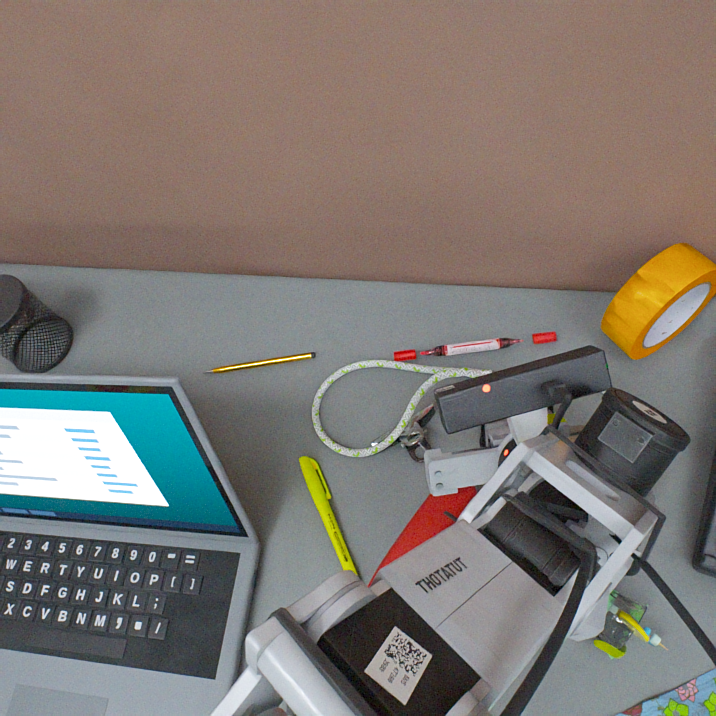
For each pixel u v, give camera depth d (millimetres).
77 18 509
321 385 692
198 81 543
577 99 487
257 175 636
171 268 831
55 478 594
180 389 469
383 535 611
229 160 624
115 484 582
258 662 221
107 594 620
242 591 597
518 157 550
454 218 636
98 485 589
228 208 693
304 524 631
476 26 450
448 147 555
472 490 572
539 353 666
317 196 647
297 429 681
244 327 757
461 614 269
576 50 452
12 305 713
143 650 589
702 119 482
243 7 472
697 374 622
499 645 262
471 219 633
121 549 639
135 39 516
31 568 649
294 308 756
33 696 590
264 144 595
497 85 490
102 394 488
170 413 490
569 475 368
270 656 218
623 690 515
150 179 674
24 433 548
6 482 617
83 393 492
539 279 699
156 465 546
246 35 493
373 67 497
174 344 766
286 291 770
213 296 789
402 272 737
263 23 481
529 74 476
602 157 532
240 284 789
